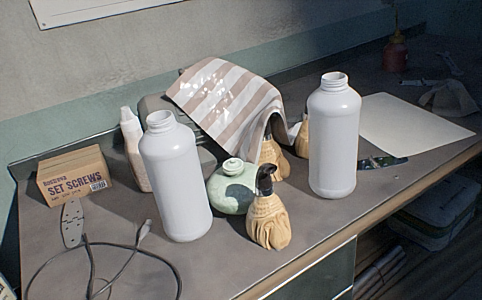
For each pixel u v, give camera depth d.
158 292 0.492
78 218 0.646
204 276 0.505
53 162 0.727
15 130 0.783
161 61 0.903
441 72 1.054
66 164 0.712
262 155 0.662
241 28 0.992
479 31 1.713
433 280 1.206
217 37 0.962
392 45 1.082
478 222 1.405
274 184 0.675
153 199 0.684
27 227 0.659
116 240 0.596
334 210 0.590
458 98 0.842
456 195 1.317
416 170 0.655
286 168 0.676
